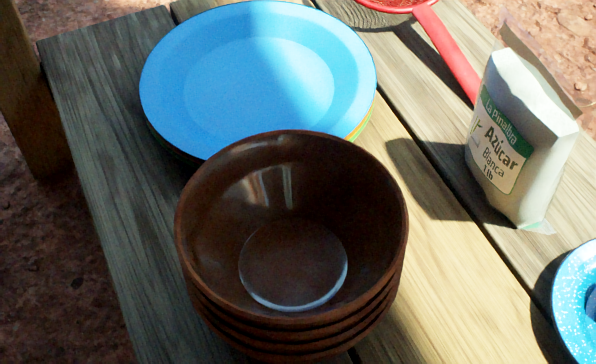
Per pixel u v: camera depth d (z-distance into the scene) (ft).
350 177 1.717
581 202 2.035
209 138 2.108
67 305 2.469
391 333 1.794
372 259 1.620
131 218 2.039
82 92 2.369
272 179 1.762
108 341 2.378
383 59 2.434
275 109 2.210
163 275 1.917
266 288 1.668
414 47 2.469
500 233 1.975
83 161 2.179
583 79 3.102
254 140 1.704
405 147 2.182
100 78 2.409
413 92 2.330
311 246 1.738
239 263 1.710
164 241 1.986
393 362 1.746
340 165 1.720
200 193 1.648
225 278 1.628
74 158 2.189
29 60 2.399
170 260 1.947
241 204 1.741
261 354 1.531
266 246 1.742
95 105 2.329
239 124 2.174
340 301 1.580
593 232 1.970
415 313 1.828
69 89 2.379
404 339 1.783
